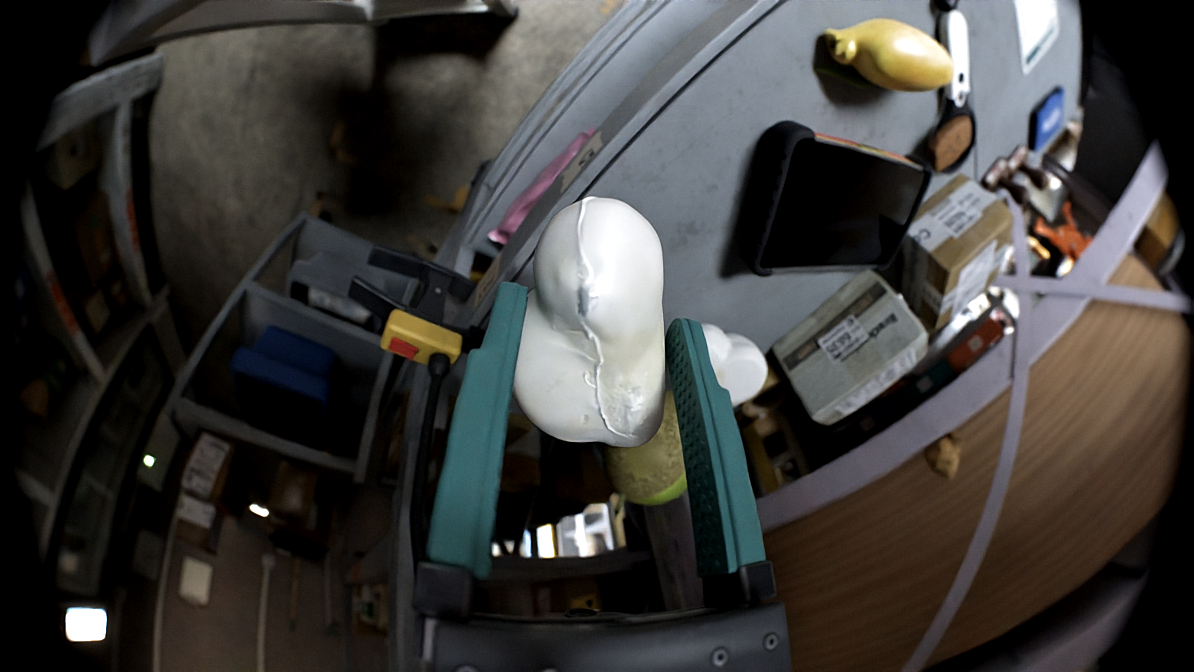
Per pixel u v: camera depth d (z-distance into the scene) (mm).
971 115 165
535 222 275
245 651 841
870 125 207
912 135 209
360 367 863
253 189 764
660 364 131
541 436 1032
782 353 430
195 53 305
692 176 246
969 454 327
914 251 284
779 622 57
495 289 305
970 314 778
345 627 813
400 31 588
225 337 1193
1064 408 193
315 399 653
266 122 622
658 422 143
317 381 664
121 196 345
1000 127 173
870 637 329
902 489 406
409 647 242
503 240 589
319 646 1243
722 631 55
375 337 811
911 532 364
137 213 522
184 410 346
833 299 381
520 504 1311
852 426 1634
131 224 446
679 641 52
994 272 247
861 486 443
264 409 743
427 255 1195
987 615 189
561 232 106
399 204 1011
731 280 341
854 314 351
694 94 194
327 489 652
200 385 1394
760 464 1568
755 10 143
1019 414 219
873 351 320
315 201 898
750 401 464
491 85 787
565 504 1324
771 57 170
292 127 677
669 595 527
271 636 1046
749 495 90
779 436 2295
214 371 1342
